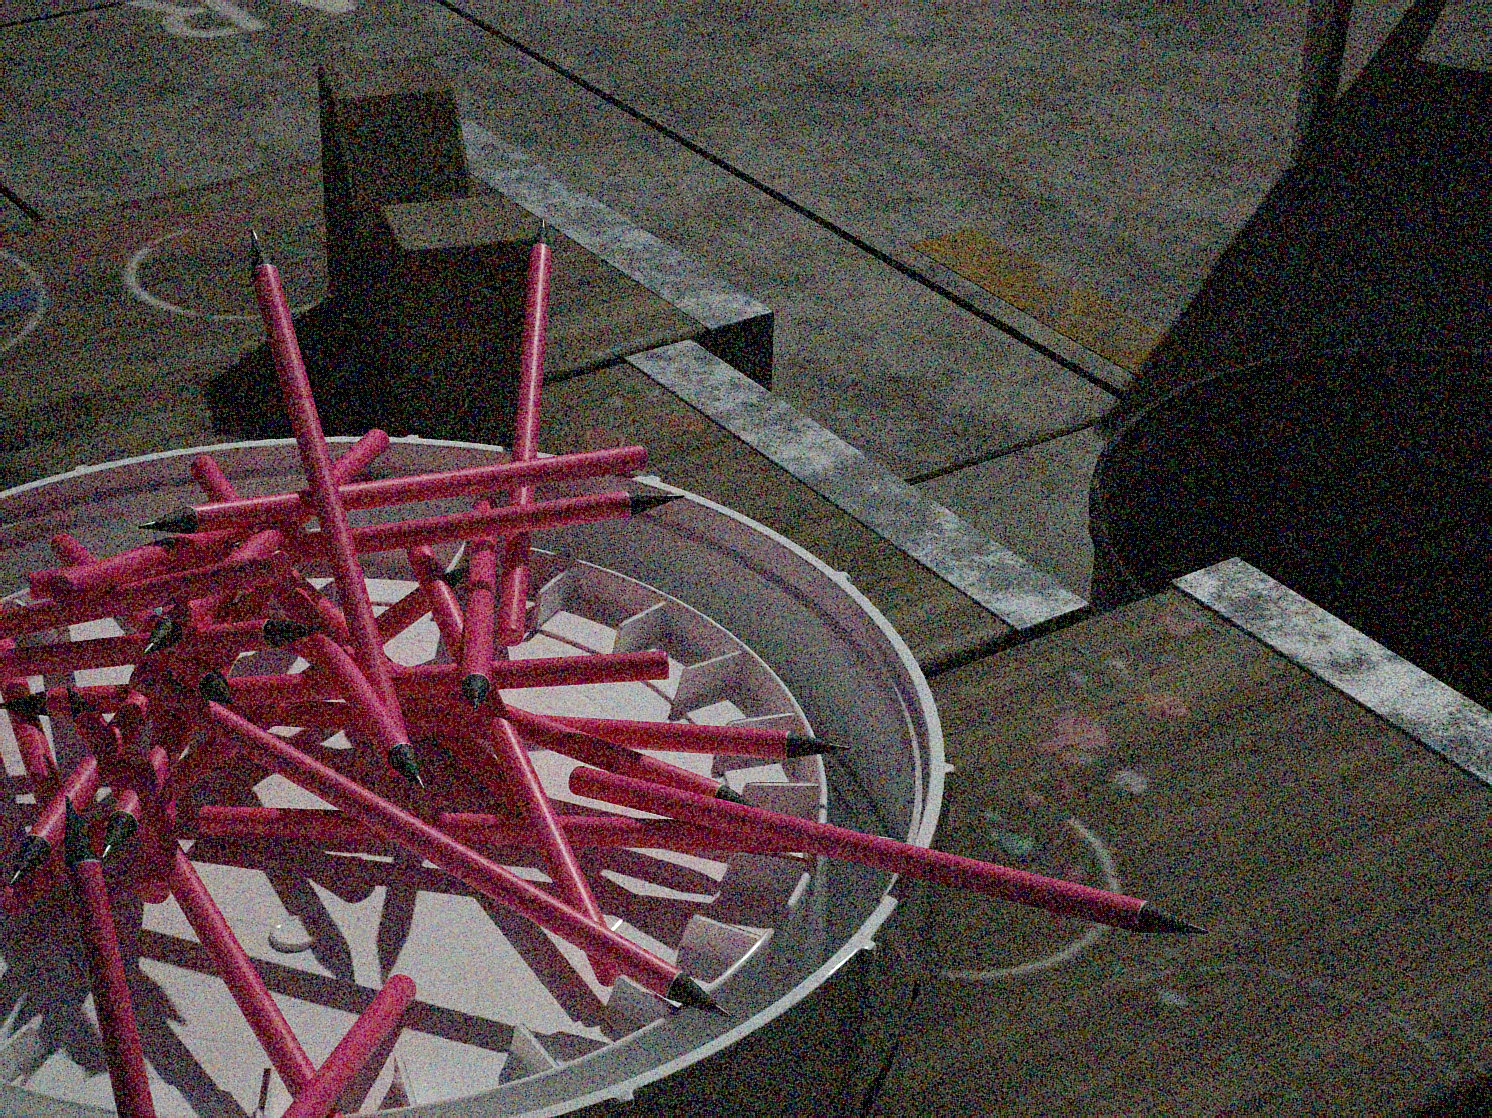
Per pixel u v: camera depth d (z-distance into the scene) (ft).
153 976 2.308
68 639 2.726
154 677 2.390
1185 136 10.841
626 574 2.891
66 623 2.447
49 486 2.808
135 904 2.387
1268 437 4.885
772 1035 2.160
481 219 3.127
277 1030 2.145
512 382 3.162
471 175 3.999
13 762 2.558
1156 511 4.775
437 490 2.668
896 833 2.618
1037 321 9.448
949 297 9.617
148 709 2.421
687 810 2.389
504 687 2.485
